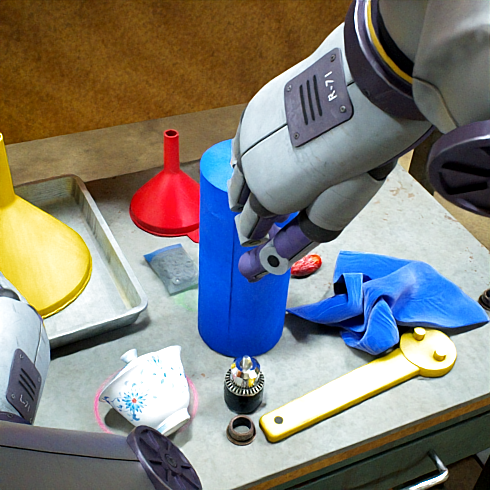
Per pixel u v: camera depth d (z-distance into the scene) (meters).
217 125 2.733
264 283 0.756
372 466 0.815
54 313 0.862
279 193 0.350
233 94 1.062
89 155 2.533
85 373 0.803
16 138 0.961
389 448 0.811
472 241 1.019
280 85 0.347
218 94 1.051
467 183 0.183
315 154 0.326
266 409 0.779
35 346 0.464
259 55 1.038
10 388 0.419
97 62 0.941
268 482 0.730
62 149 2.552
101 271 0.926
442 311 0.903
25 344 0.452
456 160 0.174
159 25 0.944
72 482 0.259
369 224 1.035
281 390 0.800
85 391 0.784
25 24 0.871
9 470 0.234
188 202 0.990
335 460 0.762
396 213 1.059
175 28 0.956
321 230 0.363
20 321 0.457
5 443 0.242
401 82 0.270
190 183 1.000
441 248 1.003
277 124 0.343
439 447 0.860
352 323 0.860
